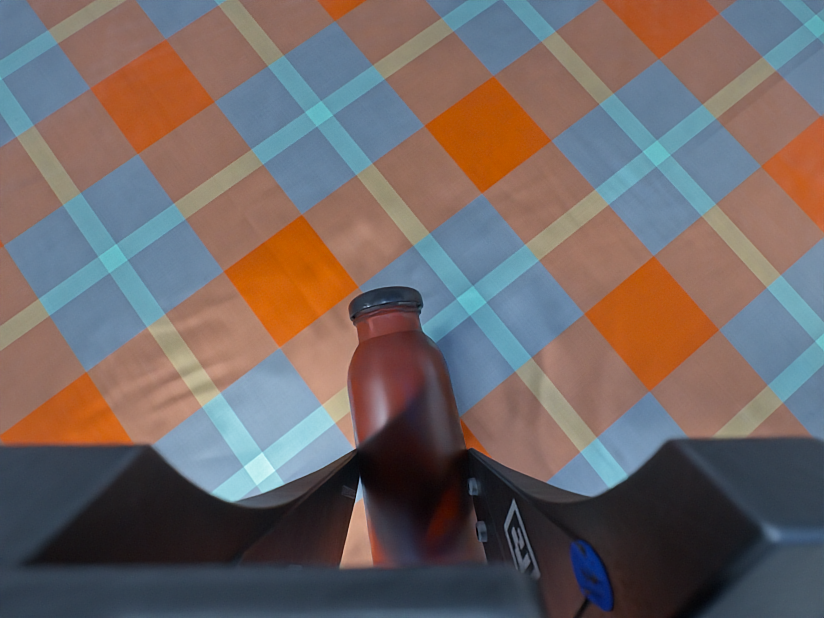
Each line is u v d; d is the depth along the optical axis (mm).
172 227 213
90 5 232
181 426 198
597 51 232
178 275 209
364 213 215
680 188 220
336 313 207
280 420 199
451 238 214
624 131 225
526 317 208
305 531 70
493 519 93
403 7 234
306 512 71
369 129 223
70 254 210
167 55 228
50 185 215
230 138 221
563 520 54
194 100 224
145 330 205
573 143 223
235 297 208
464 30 233
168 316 206
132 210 214
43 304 206
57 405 199
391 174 219
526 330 207
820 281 213
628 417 202
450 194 218
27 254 210
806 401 204
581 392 203
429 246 213
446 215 216
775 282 213
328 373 203
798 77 231
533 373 204
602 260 213
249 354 204
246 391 201
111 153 219
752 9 237
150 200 215
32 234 211
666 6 237
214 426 198
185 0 233
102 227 212
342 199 216
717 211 218
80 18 230
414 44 231
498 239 214
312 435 198
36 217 213
